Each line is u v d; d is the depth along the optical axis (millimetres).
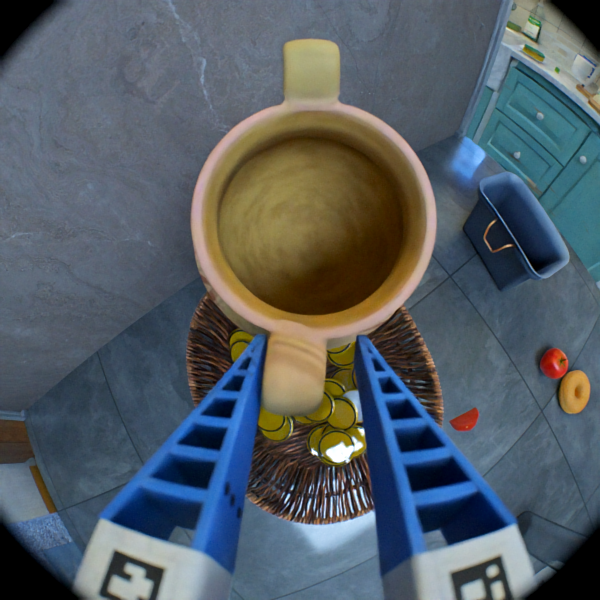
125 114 217
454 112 552
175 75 215
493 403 414
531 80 606
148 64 187
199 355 406
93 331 455
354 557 338
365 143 115
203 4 160
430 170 602
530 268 363
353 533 358
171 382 477
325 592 309
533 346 439
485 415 409
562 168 732
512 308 471
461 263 514
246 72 258
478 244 504
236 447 61
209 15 174
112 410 461
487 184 424
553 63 567
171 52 190
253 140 109
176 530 369
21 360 351
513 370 429
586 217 734
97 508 378
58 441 434
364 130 106
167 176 321
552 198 861
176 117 260
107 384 481
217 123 300
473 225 495
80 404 467
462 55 377
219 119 297
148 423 451
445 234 539
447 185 583
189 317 519
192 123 280
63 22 94
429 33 304
